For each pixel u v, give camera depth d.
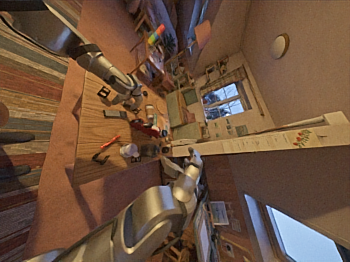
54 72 0.745
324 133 0.399
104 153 0.366
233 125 1.835
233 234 1.211
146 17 1.721
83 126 0.329
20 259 0.478
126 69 1.447
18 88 0.588
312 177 0.607
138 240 0.085
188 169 0.193
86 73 0.377
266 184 0.884
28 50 0.658
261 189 0.934
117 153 0.410
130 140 0.483
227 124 1.867
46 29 0.148
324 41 0.650
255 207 1.115
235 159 1.233
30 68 0.647
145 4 1.773
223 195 1.334
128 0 1.916
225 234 1.256
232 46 1.852
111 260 0.076
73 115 0.787
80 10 1.040
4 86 0.549
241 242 1.154
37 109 0.632
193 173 0.184
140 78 1.700
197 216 0.917
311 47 0.734
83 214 0.705
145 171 1.306
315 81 0.769
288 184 0.727
